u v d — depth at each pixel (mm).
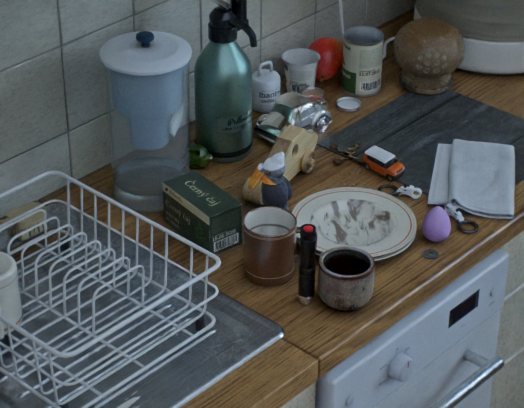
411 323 2137
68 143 2315
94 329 1971
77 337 2009
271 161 2118
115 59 2149
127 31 2318
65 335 2013
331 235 2194
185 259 2164
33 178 2124
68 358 1969
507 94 2612
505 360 2498
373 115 2538
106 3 2258
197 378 1925
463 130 2494
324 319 2040
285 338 2003
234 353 1967
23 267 2037
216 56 2313
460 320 2249
